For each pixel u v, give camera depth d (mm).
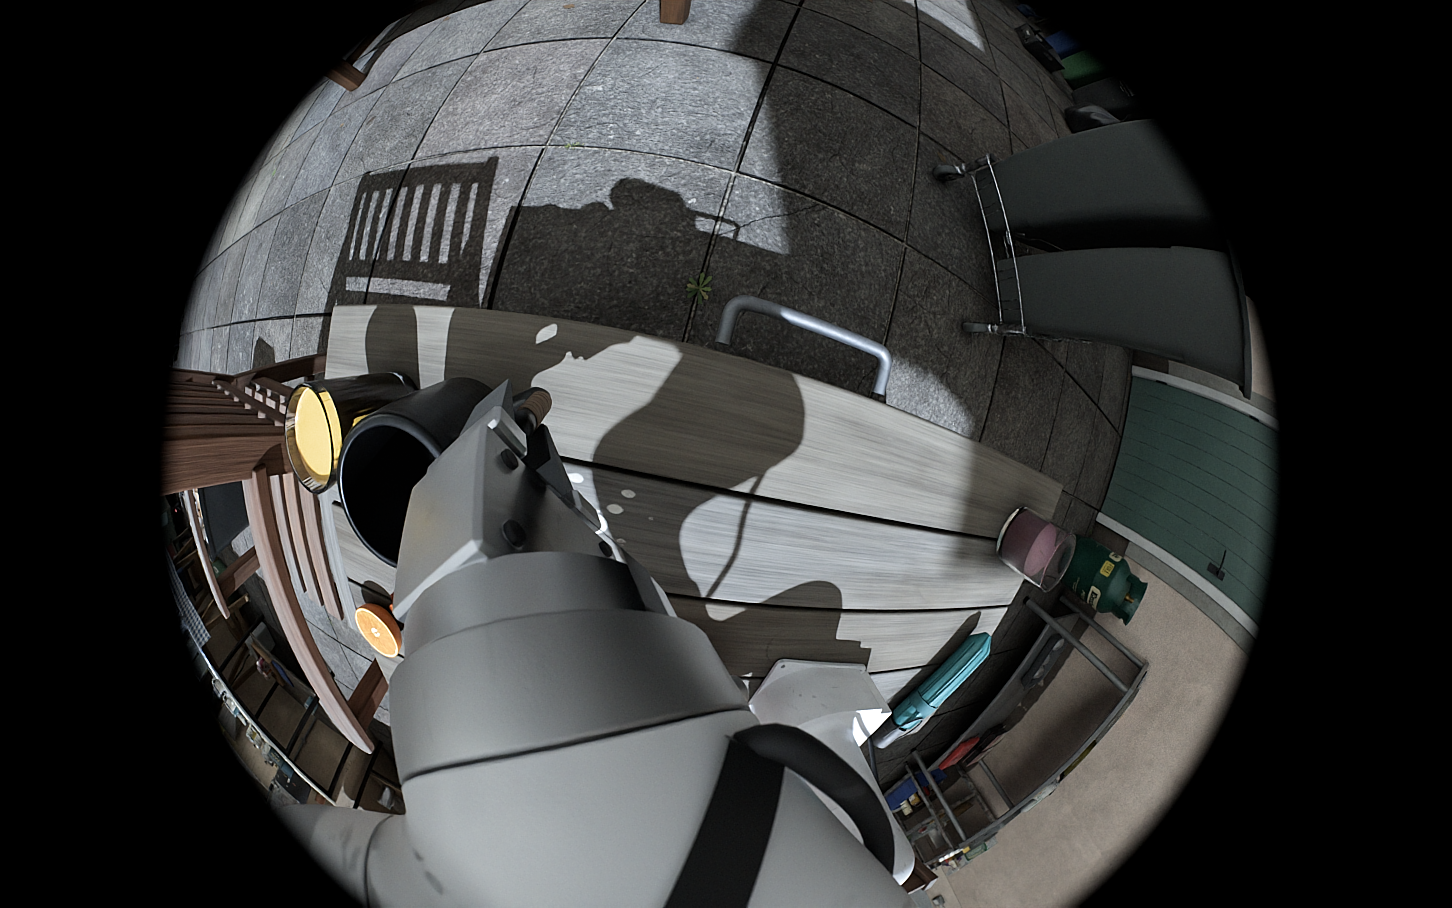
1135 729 499
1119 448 1181
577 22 347
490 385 235
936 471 317
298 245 368
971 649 381
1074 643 922
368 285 546
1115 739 602
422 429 112
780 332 777
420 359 216
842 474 301
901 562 345
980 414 926
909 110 583
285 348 484
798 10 400
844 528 318
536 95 462
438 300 618
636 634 50
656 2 349
